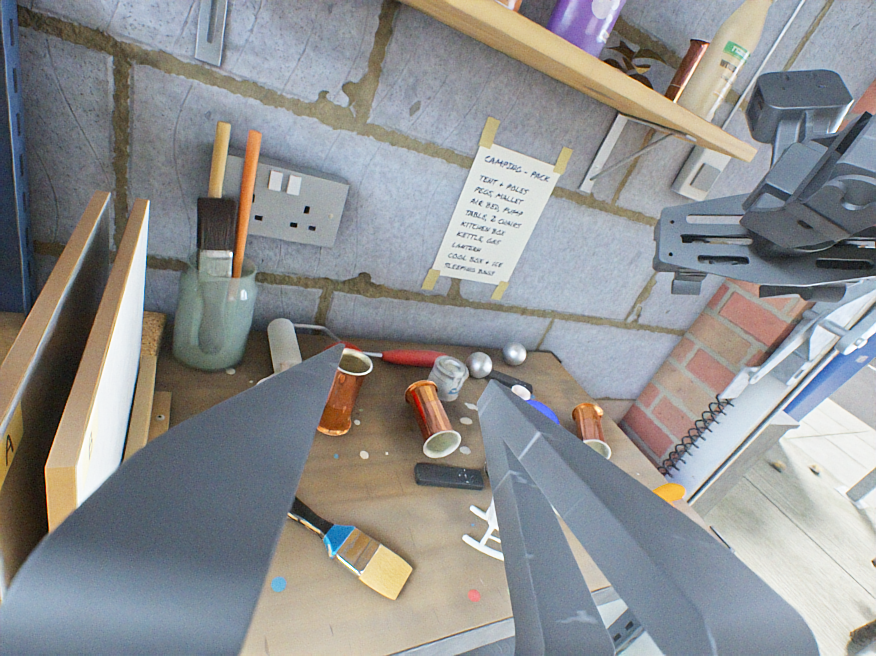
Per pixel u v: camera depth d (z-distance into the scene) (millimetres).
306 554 399
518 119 619
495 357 831
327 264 636
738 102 745
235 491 52
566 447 96
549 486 92
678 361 1120
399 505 479
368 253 651
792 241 253
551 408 751
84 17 405
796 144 247
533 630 88
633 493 85
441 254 697
